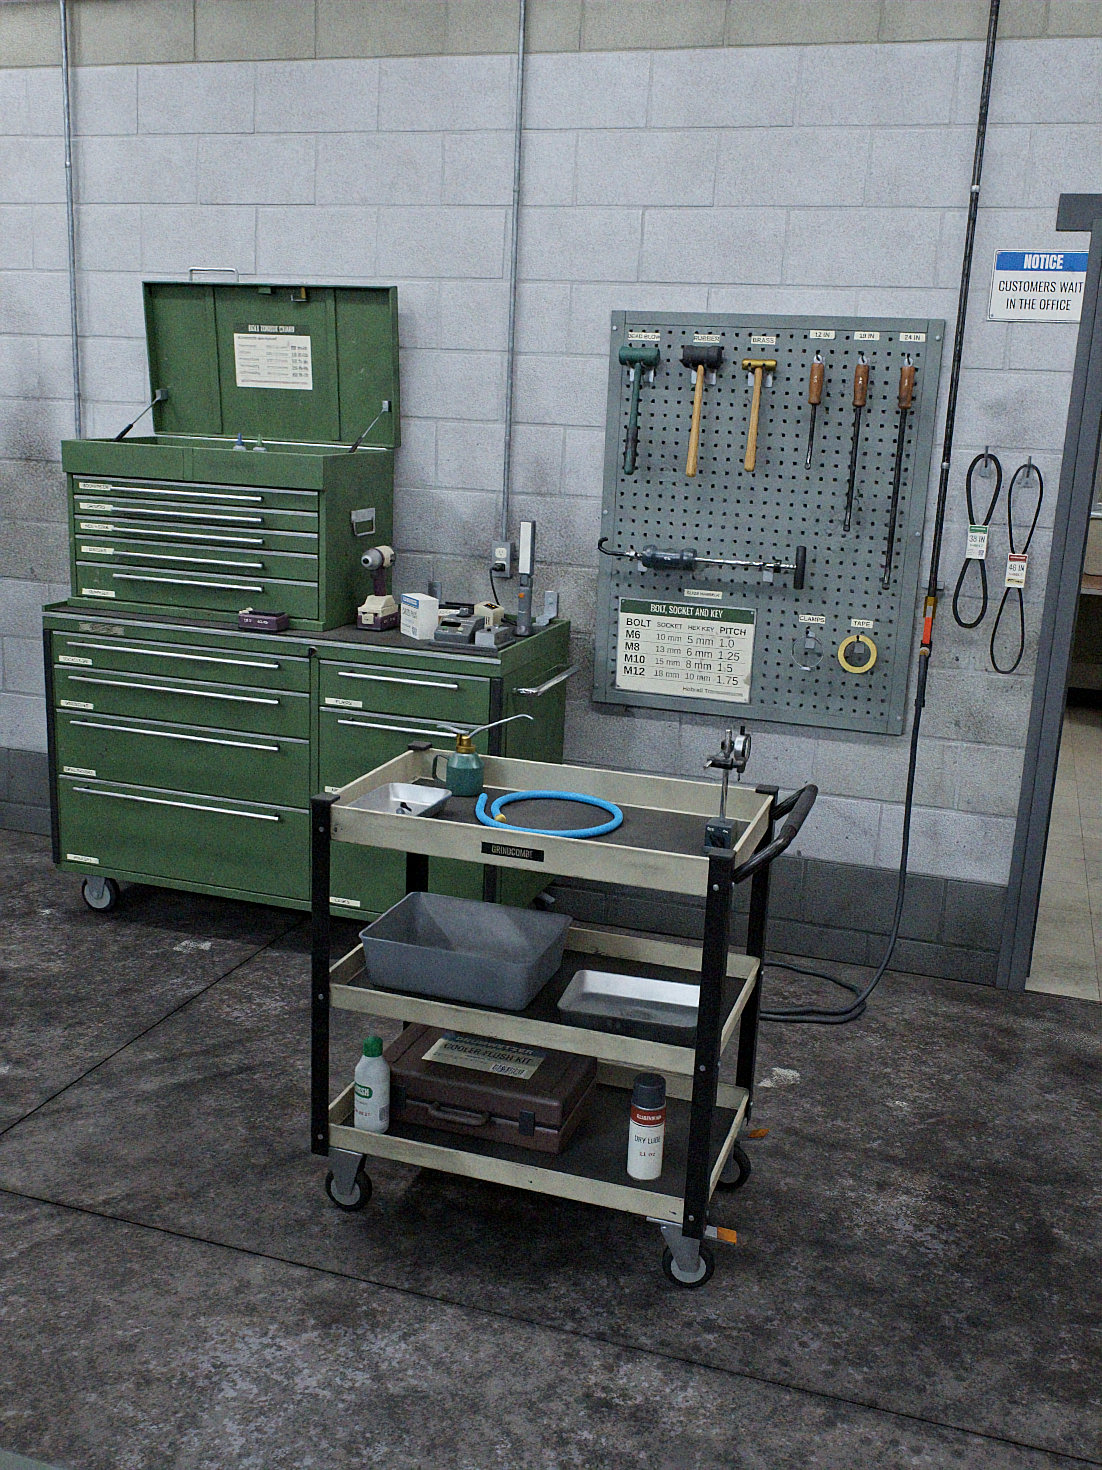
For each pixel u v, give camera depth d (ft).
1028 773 13.147
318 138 14.006
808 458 12.898
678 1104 10.089
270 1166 10.088
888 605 13.162
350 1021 12.396
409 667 12.618
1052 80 11.891
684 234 13.097
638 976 9.781
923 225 12.445
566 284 13.549
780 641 13.551
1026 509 12.682
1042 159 12.043
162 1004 12.570
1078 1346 8.530
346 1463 7.371
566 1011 8.871
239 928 14.349
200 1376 7.960
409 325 14.117
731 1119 9.913
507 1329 8.464
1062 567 12.664
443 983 9.245
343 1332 8.376
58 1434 7.486
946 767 13.399
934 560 12.848
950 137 12.227
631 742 14.331
